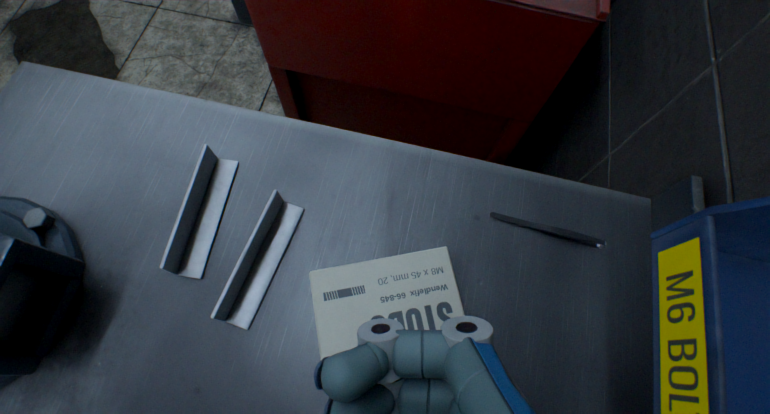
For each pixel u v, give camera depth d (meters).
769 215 0.125
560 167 0.762
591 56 0.725
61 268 0.300
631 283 0.382
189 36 1.577
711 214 0.133
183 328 0.343
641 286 0.381
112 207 0.379
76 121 0.410
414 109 0.779
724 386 0.113
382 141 0.422
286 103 0.813
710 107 0.386
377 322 0.206
